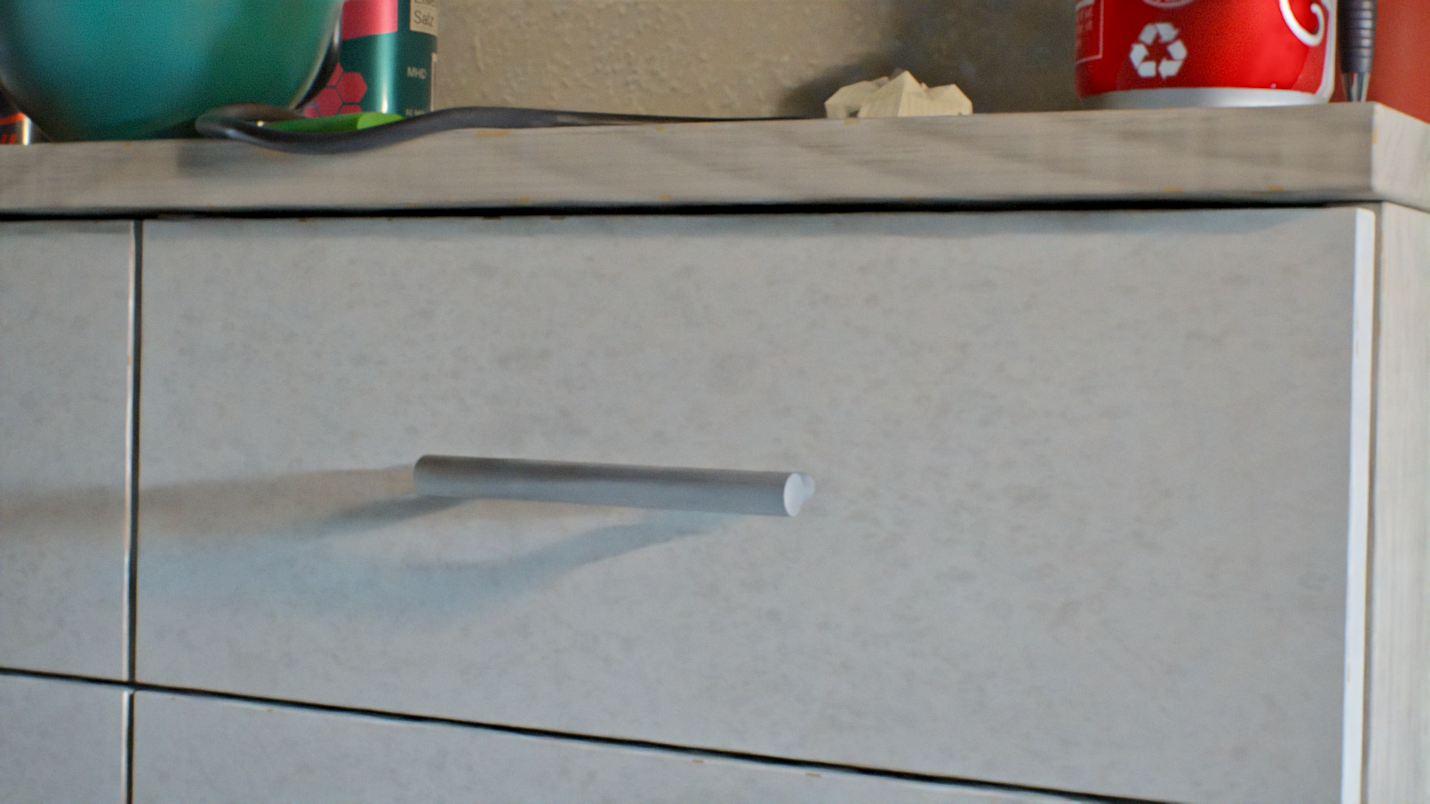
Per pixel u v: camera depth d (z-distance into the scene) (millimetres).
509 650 701
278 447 743
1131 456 607
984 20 1002
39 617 793
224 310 753
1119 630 609
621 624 682
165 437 766
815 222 651
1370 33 677
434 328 714
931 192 621
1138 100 599
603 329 684
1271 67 590
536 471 652
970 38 1005
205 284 757
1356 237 579
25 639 796
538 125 696
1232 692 595
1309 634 585
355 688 729
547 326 694
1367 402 590
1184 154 588
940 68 1012
